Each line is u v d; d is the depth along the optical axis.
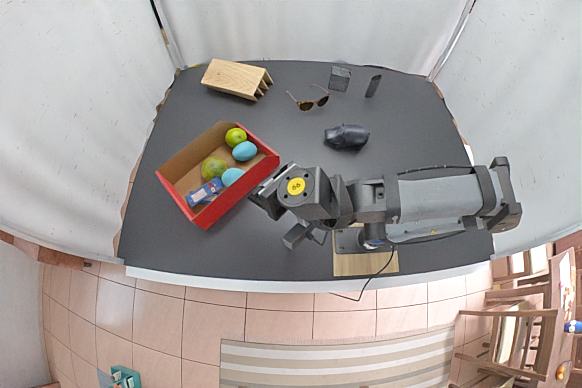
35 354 0.654
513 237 0.429
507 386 0.421
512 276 0.946
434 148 0.672
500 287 1.130
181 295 1.218
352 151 0.659
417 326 1.108
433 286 1.205
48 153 0.284
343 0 0.571
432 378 0.925
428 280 0.501
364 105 0.744
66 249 0.325
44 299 1.074
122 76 0.505
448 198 0.223
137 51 0.535
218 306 1.199
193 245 0.548
